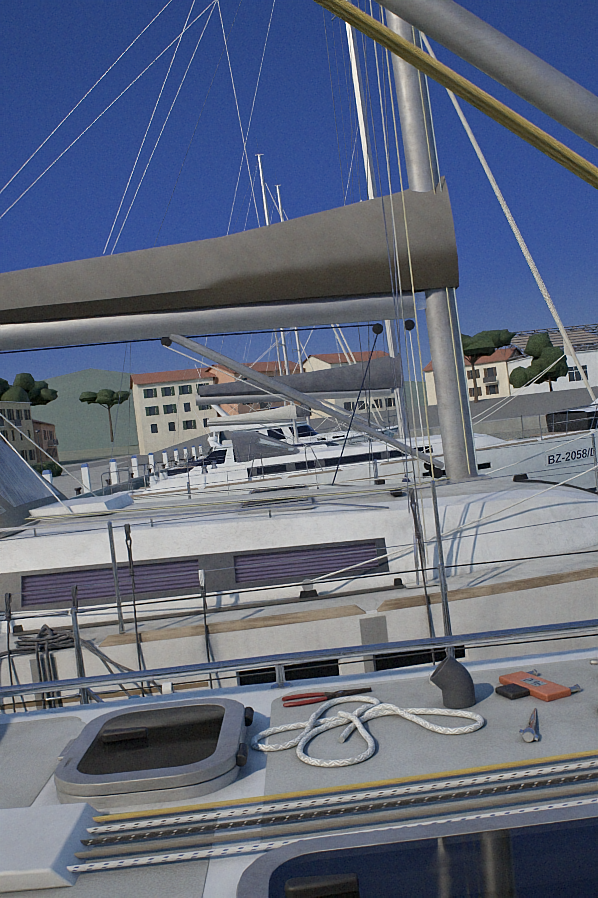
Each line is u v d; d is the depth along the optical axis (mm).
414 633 4700
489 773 1415
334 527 5395
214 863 1218
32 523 5863
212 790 1467
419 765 1482
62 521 5922
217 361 6452
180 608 5246
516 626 4770
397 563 5310
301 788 1443
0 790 1575
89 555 5380
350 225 6339
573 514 5700
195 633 4653
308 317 6418
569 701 1708
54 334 6401
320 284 6314
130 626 5033
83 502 6303
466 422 6448
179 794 1450
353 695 1911
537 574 5086
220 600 5252
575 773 1373
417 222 6306
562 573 4839
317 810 1352
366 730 1683
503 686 1805
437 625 4710
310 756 1582
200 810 1400
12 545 5434
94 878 1208
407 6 852
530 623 4782
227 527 5422
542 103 861
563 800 1284
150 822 1341
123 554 5373
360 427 6474
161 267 6315
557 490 5930
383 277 6320
